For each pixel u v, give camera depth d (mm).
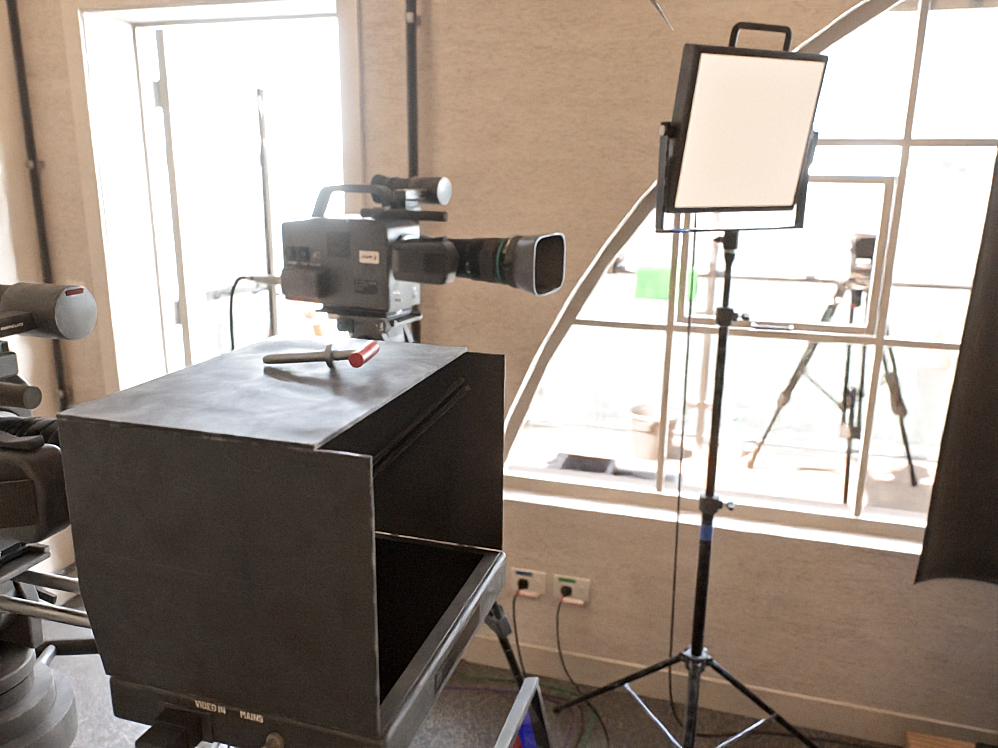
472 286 2426
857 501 2336
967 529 2076
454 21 2254
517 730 1493
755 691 2453
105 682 2615
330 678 585
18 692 936
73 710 984
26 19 2669
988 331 1964
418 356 787
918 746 2212
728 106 1649
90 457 603
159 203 3005
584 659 2604
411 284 1792
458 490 867
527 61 2220
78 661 2723
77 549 630
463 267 1649
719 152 1686
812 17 1991
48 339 2923
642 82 2145
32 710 931
